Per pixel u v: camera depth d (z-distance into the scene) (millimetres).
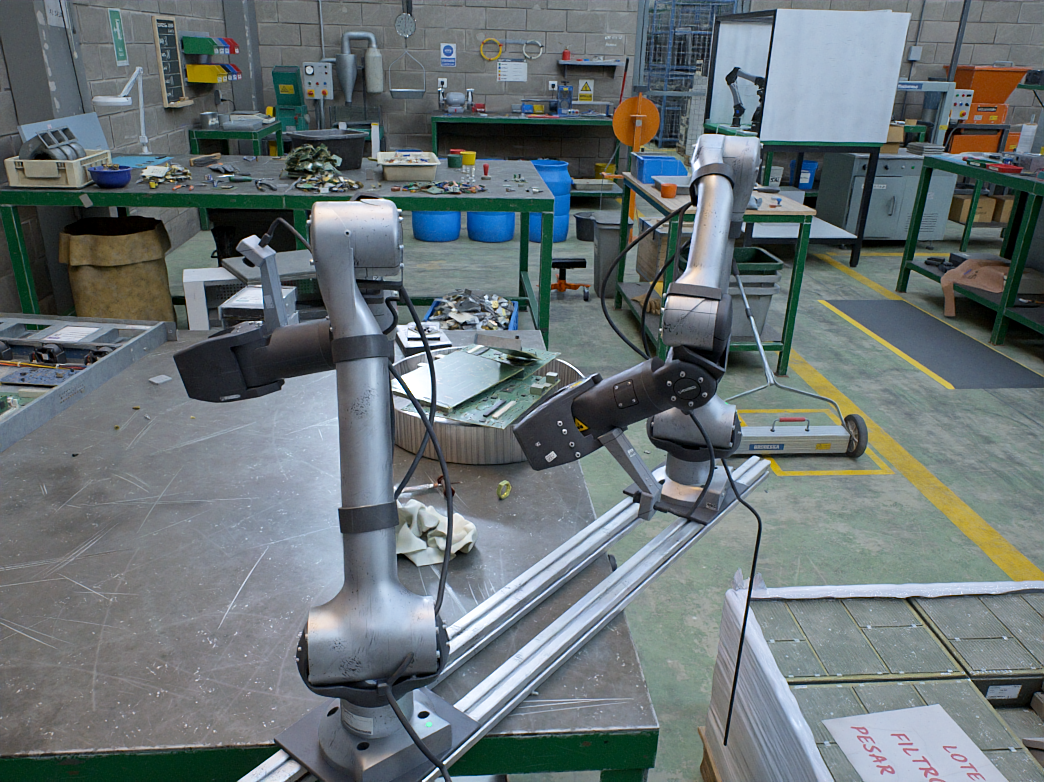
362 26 7919
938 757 1262
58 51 3907
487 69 8160
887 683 1413
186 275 2834
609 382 995
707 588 2429
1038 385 4005
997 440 3429
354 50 7996
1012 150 8280
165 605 955
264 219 4156
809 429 3202
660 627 2258
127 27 5256
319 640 666
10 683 835
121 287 3575
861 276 5922
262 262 993
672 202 3827
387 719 700
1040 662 1470
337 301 693
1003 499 2970
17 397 1466
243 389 1009
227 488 1207
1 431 1290
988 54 8483
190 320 2814
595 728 800
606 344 4413
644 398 960
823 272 6004
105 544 1066
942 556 2619
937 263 5311
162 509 1149
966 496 2983
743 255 4196
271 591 985
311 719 753
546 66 8190
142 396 1507
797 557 2591
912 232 5381
